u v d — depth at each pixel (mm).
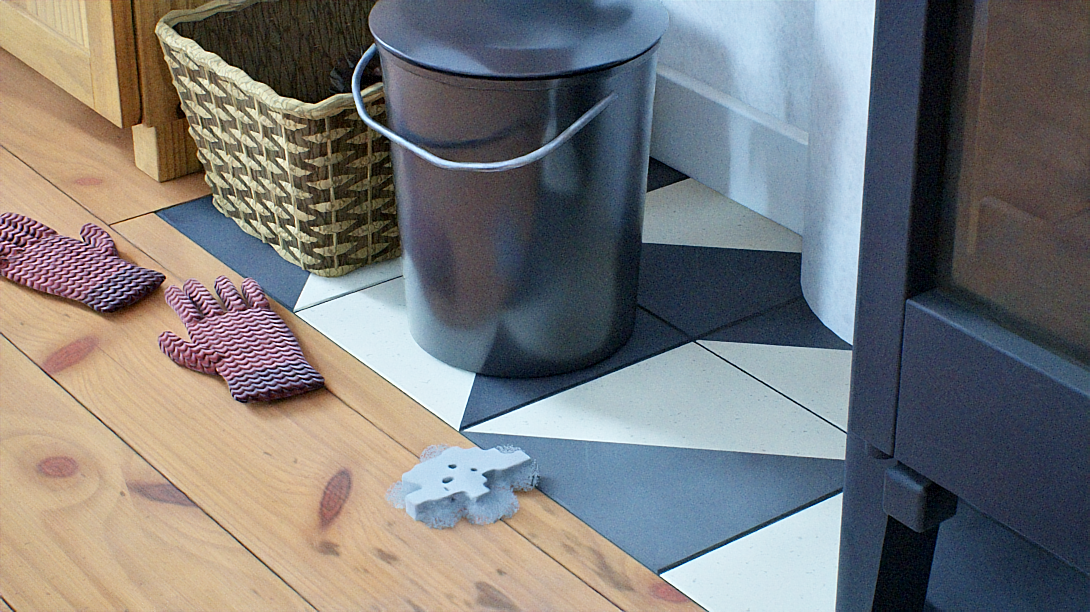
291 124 1647
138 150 1891
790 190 1785
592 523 1452
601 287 1590
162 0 1801
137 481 1496
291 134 1656
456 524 1452
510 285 1566
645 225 1810
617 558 1419
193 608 1376
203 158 1809
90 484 1493
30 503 1474
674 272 1742
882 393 1221
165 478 1499
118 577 1404
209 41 1808
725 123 1825
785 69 1772
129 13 1790
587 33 1511
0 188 1873
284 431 1548
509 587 1393
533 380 1605
